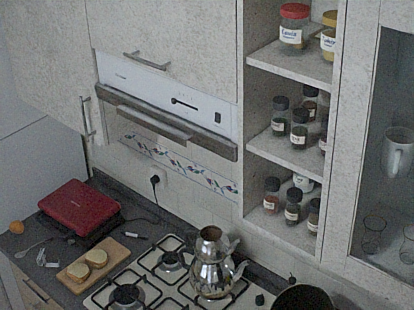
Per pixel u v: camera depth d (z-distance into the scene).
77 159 2.624
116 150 2.488
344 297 1.871
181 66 1.434
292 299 1.708
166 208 2.406
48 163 2.486
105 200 2.362
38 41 1.897
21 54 2.029
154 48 1.477
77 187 2.444
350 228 1.270
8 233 2.368
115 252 2.237
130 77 1.631
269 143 1.406
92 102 1.815
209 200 2.165
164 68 1.420
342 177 1.222
